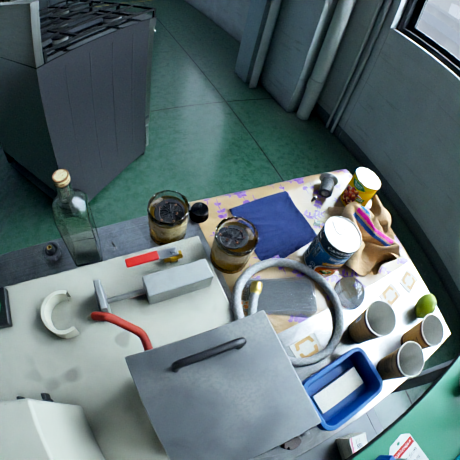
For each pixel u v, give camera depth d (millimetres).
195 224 685
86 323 483
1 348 406
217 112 2288
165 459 367
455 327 1513
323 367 537
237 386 318
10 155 1516
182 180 1819
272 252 670
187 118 2183
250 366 335
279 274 645
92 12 1087
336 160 2209
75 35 895
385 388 517
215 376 321
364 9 1641
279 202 753
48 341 444
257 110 2402
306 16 1842
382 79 1785
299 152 2173
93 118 1269
